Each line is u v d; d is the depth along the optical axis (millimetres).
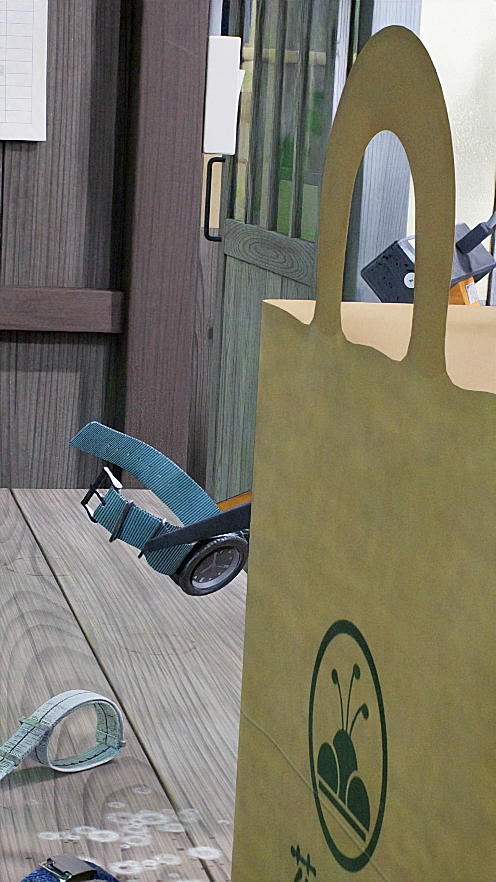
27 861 987
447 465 539
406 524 570
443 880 539
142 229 1948
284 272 3744
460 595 529
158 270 1959
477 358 756
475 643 513
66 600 1528
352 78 622
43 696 1265
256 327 3995
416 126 564
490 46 3392
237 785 750
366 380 607
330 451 643
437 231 546
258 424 723
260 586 721
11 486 2018
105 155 1976
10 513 1824
